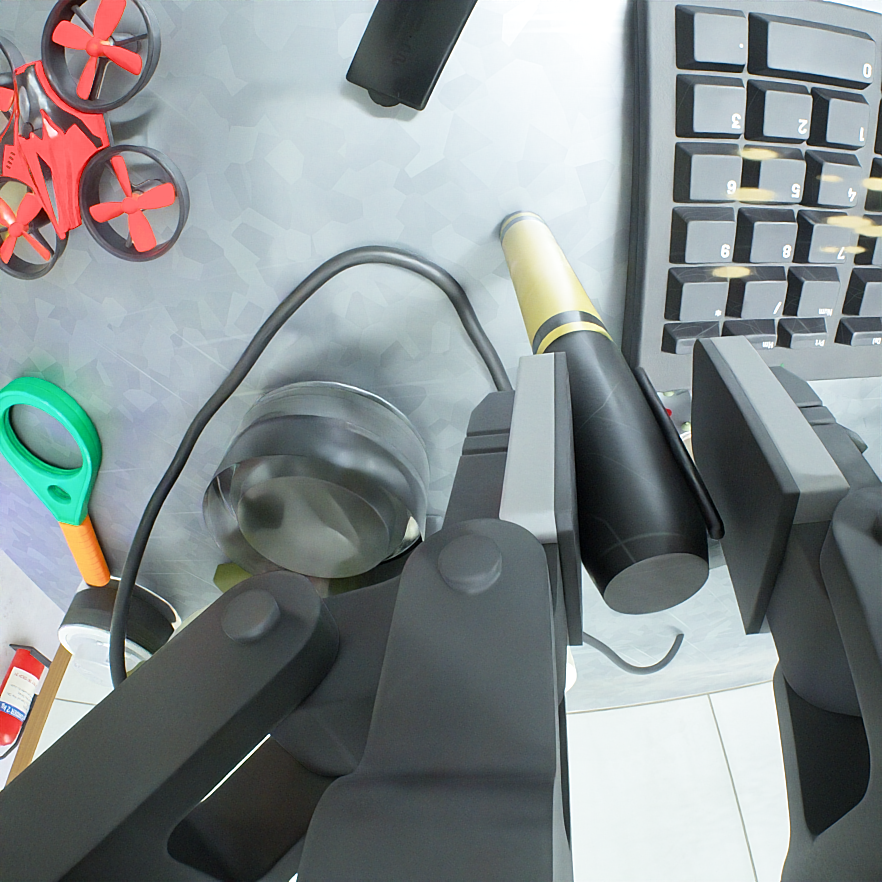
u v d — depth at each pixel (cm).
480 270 17.0
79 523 23.9
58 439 21.5
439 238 16.2
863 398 20.7
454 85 12.9
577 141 14.1
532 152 14.3
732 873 31.9
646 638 35.4
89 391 19.7
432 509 25.1
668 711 44.2
